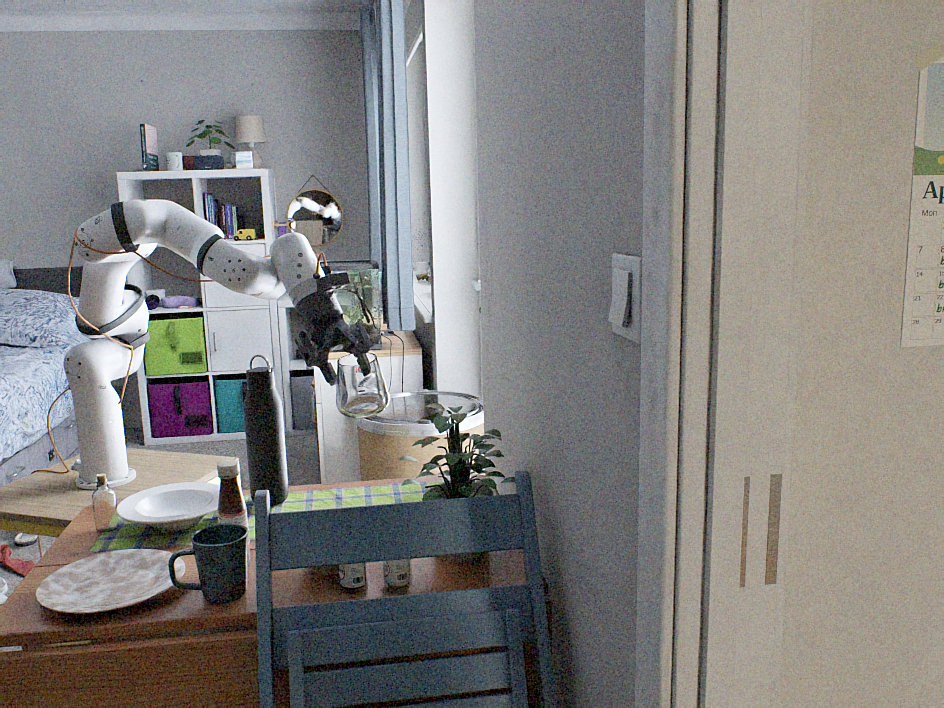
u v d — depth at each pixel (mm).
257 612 1119
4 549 3061
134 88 4548
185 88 4589
